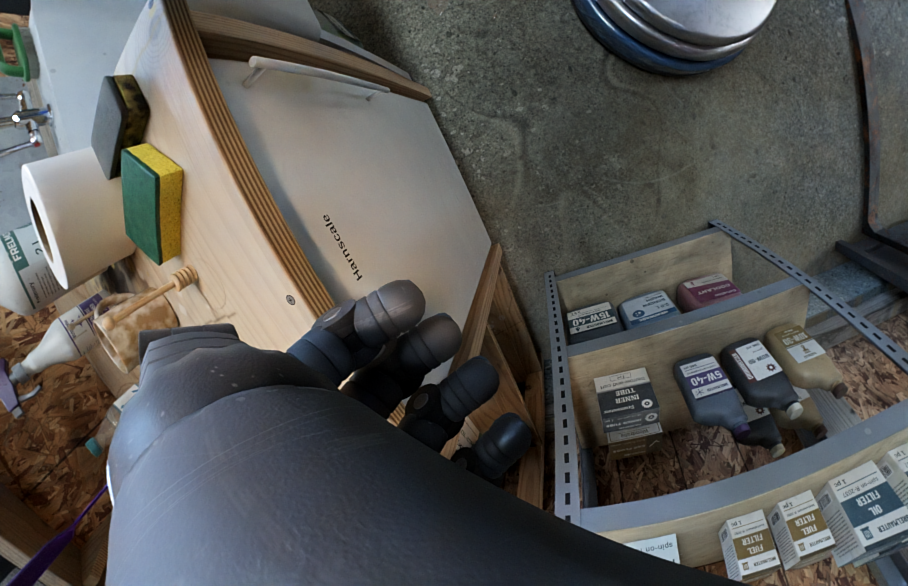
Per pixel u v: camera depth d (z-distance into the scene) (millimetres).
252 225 205
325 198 337
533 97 829
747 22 352
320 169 339
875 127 393
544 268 1104
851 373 492
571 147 878
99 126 155
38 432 248
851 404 434
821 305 666
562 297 1036
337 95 411
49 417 281
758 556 193
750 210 782
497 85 835
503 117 882
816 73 446
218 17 194
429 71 853
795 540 173
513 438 108
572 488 396
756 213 778
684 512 276
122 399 327
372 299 105
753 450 590
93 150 182
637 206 910
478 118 901
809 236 723
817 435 347
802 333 425
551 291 964
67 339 270
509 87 830
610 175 887
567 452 457
